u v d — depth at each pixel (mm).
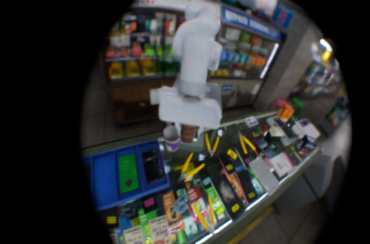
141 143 504
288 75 2232
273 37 1825
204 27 431
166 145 524
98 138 1383
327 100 5863
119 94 1305
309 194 1149
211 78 1799
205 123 398
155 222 382
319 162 1097
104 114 1606
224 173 558
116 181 401
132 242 326
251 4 8109
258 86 2463
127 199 376
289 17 1790
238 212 475
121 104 1394
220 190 507
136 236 340
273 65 2270
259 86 2479
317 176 1068
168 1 984
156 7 941
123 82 1228
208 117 390
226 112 2454
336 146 3173
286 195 1402
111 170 423
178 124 403
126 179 417
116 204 363
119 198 382
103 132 1452
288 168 695
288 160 735
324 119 3269
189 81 321
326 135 3290
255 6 8331
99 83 1912
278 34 1891
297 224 1496
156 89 1514
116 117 1441
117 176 420
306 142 760
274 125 872
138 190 419
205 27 432
